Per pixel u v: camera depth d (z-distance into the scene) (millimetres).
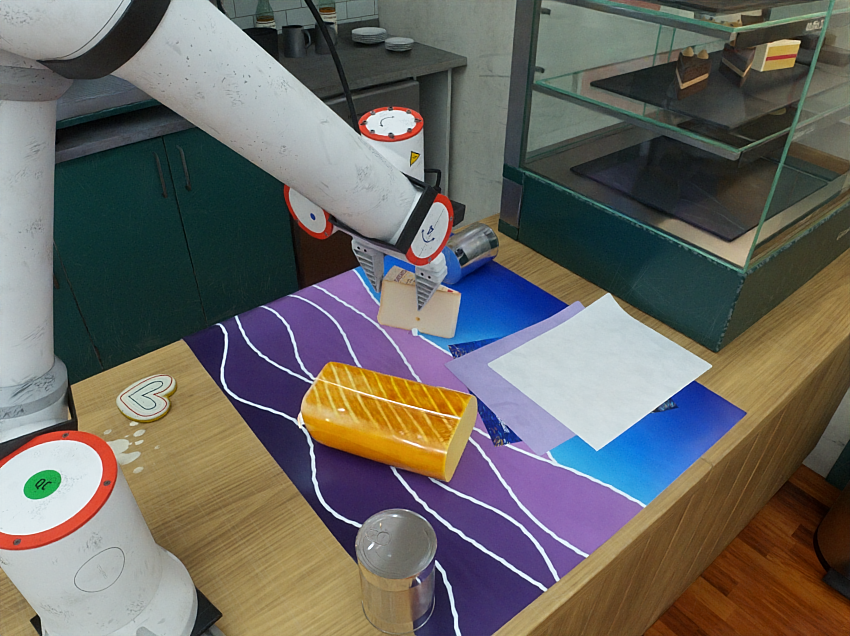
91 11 337
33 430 519
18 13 333
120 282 2025
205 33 388
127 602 509
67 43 350
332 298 1078
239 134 454
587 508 738
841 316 1052
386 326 1019
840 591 1549
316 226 721
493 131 2521
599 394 892
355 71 2290
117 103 1765
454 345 981
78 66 370
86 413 856
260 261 2346
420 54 2495
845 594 1540
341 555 688
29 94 429
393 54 2493
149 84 394
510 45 2273
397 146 736
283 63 2390
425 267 872
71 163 1748
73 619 485
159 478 768
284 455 801
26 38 349
